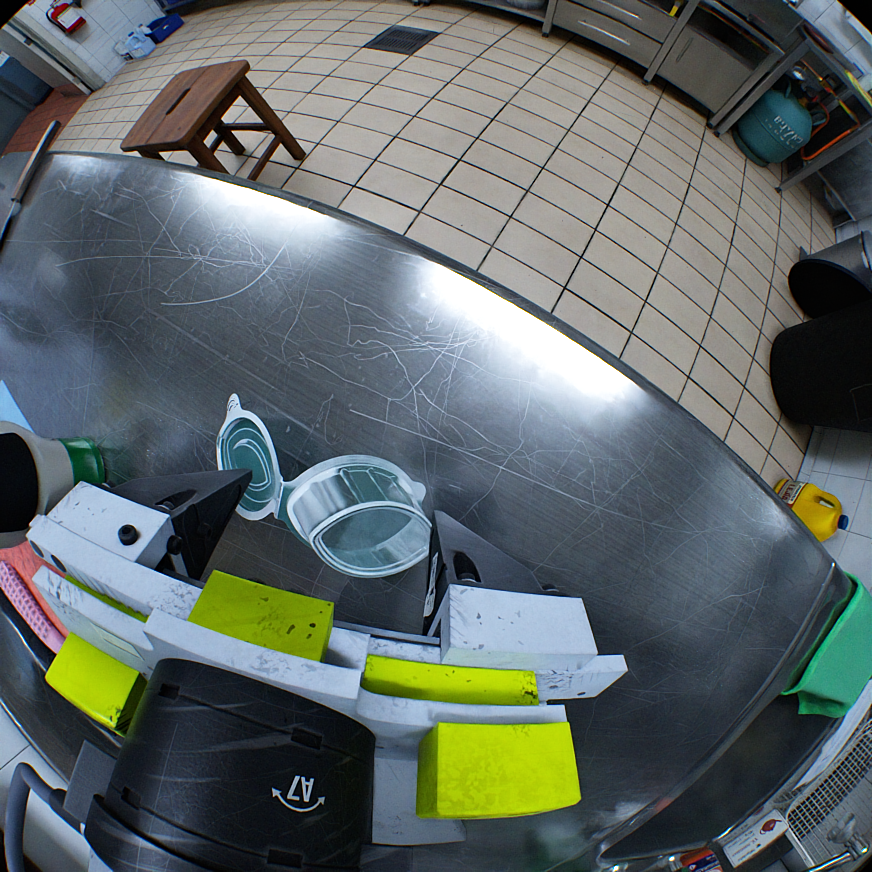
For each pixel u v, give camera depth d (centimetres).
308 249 18.5
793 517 18.8
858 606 18.3
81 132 96.7
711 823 27.7
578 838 21.4
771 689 20.4
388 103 96.5
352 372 18.9
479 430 18.9
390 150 98.2
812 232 92.5
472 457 19.0
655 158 95.0
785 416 100.0
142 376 19.3
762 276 96.5
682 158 94.3
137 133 50.7
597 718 20.0
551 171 97.3
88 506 7.9
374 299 18.6
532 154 97.0
